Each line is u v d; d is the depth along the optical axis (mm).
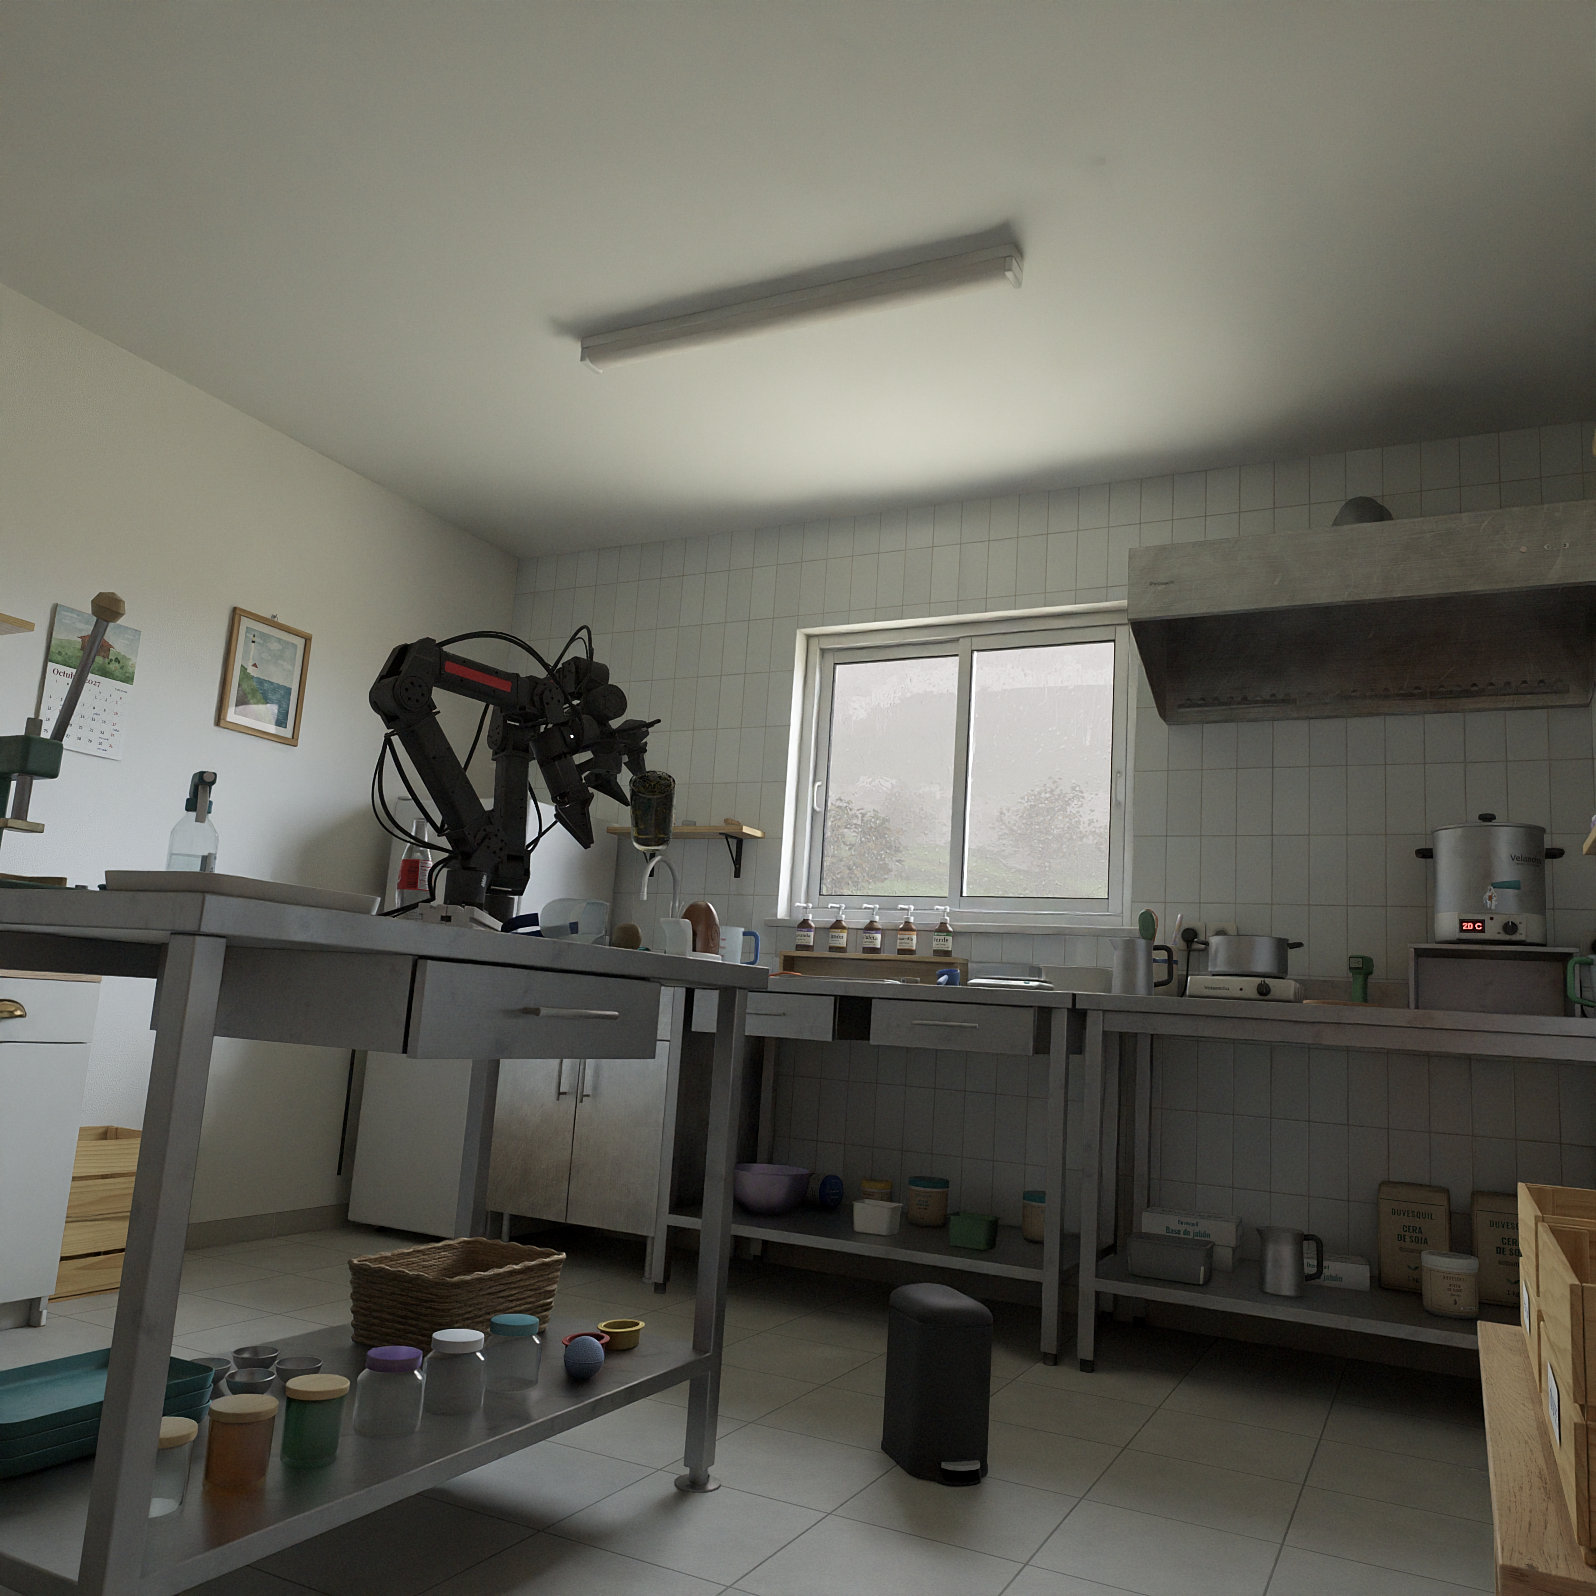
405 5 2312
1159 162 2597
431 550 4747
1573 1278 956
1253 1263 3440
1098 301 3103
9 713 3346
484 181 2797
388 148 2708
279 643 4111
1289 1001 3192
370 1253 3906
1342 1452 2580
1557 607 3439
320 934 1407
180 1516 1385
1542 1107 3294
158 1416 1256
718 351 3454
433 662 1951
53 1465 1498
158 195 2923
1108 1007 3154
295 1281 3475
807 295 3120
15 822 1576
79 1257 3449
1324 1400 2955
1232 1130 3616
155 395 3739
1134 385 3491
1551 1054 2758
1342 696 3642
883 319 3244
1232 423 3669
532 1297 2211
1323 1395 2997
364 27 2372
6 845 3334
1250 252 2873
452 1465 1622
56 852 3454
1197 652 3852
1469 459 3641
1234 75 2351
